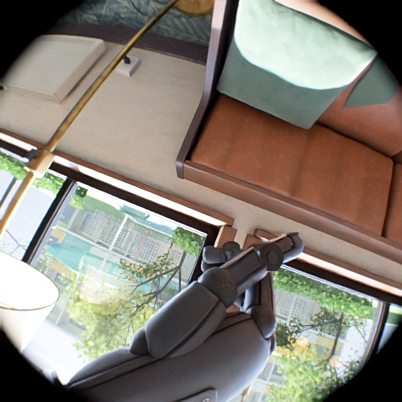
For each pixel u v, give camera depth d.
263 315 0.083
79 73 0.937
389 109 0.566
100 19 1.088
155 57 1.054
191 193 0.824
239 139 0.720
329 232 0.763
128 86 0.982
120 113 0.929
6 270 0.554
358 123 0.673
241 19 0.454
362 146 0.712
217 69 0.652
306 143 0.729
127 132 0.898
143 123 0.916
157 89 0.981
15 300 0.530
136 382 0.062
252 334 0.077
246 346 0.074
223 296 0.084
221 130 0.724
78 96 0.955
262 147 0.712
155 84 0.991
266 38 0.453
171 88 0.986
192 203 0.780
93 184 0.923
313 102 0.563
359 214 0.677
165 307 0.082
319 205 0.680
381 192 0.681
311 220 0.729
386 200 0.683
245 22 0.451
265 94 0.600
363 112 0.627
